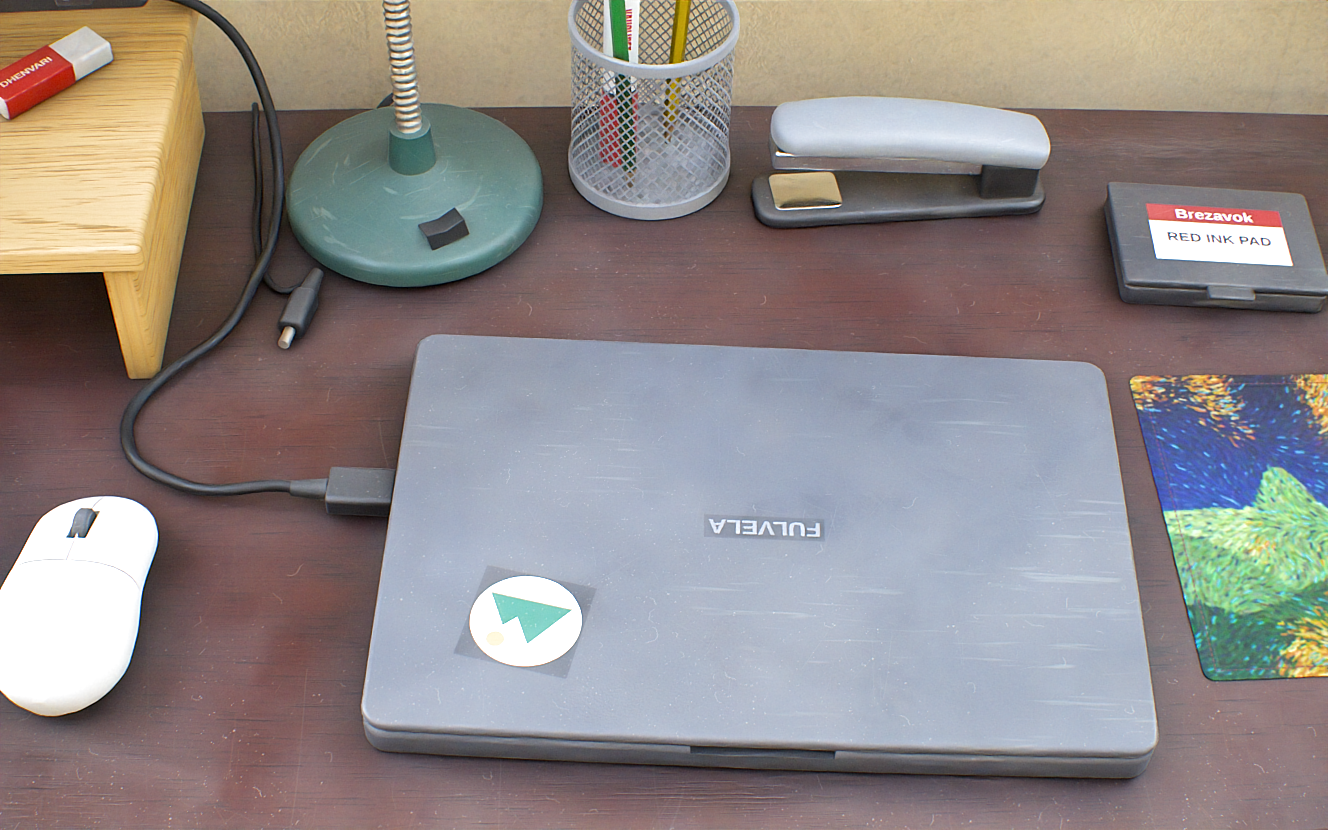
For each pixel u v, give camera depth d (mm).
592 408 865
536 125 1030
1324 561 844
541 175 983
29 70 892
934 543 819
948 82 1141
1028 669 777
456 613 790
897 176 997
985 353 926
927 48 1122
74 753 766
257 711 783
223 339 913
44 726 774
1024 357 925
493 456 846
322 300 940
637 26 940
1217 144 1036
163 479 855
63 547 791
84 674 759
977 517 829
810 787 766
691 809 758
